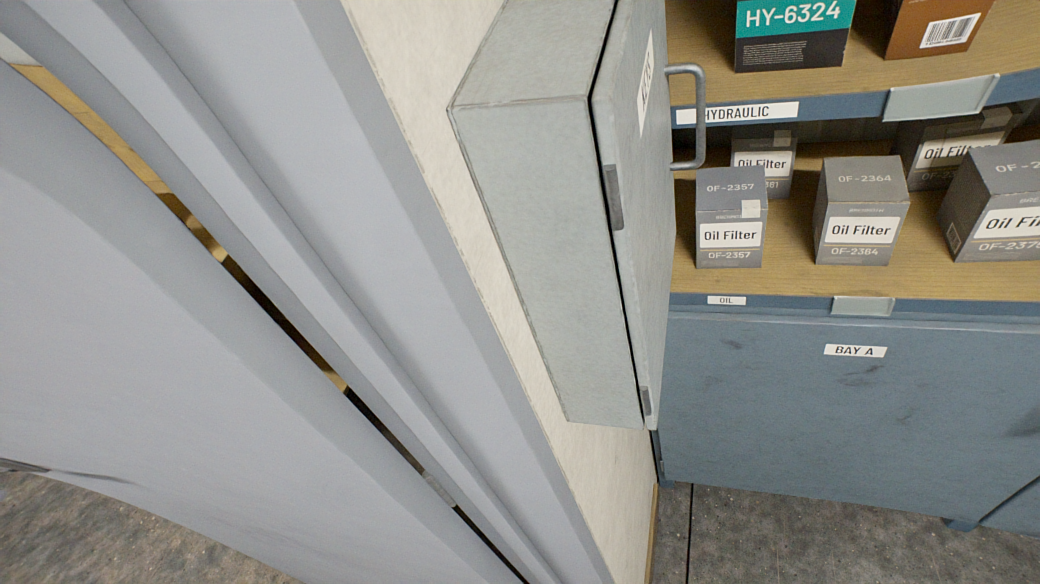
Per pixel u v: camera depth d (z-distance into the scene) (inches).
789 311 36.83
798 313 36.79
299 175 11.50
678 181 44.81
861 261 35.60
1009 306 32.48
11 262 13.67
